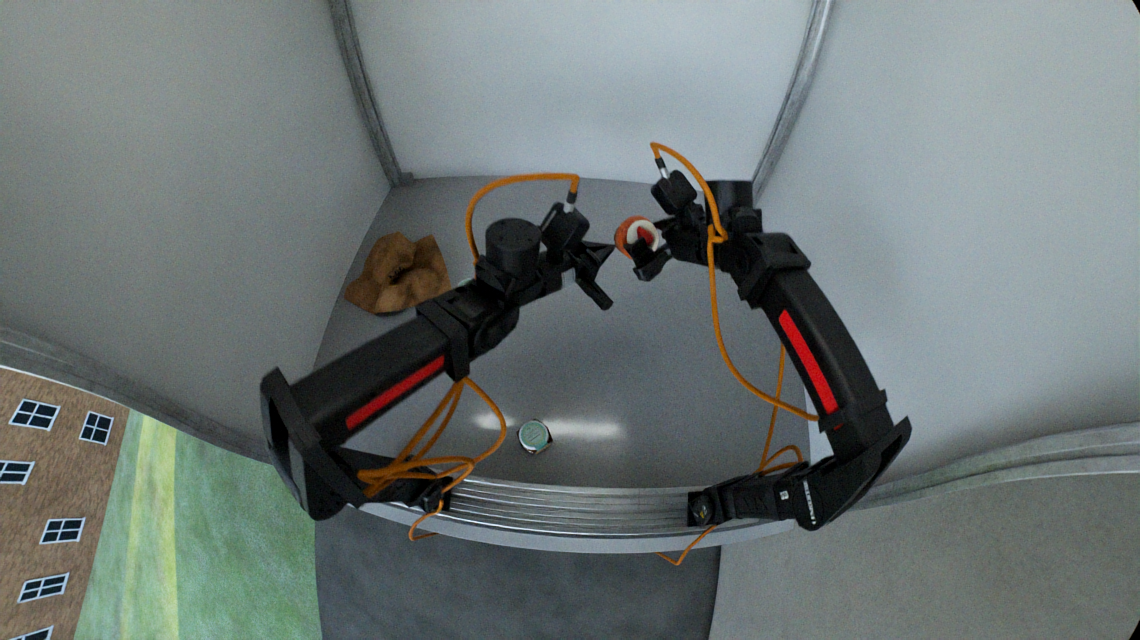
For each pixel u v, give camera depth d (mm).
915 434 281
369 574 973
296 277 615
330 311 763
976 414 153
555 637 892
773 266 272
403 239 819
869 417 175
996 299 134
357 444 612
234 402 407
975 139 121
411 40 579
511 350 725
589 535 543
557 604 976
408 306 770
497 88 735
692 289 801
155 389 197
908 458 282
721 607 856
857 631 225
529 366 707
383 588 948
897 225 357
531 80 714
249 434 438
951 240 219
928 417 258
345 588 908
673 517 529
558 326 752
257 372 488
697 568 1028
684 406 663
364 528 1084
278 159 473
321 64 483
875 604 228
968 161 146
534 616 945
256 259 473
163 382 218
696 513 500
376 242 836
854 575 338
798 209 709
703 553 1060
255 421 465
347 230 802
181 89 145
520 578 1033
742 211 332
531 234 370
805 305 249
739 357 713
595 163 945
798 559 574
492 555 1078
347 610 842
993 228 128
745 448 612
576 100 762
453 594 977
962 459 154
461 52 632
